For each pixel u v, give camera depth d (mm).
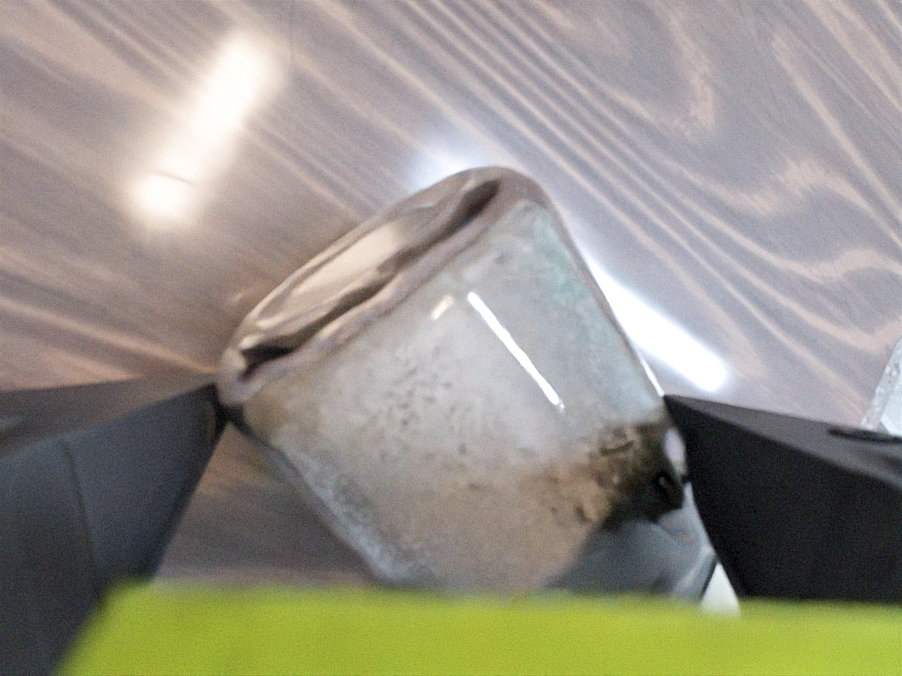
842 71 181
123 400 76
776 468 73
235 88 116
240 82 117
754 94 168
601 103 149
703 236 166
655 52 154
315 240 125
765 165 172
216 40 114
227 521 123
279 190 121
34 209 106
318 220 125
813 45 176
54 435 57
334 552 132
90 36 107
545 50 142
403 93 129
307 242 124
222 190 117
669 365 165
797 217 179
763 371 179
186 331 117
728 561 83
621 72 151
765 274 176
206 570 122
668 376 165
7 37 102
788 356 183
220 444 121
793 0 171
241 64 116
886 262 197
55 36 105
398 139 130
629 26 150
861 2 182
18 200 105
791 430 81
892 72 190
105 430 64
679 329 165
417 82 130
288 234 123
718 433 88
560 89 144
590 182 150
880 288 197
